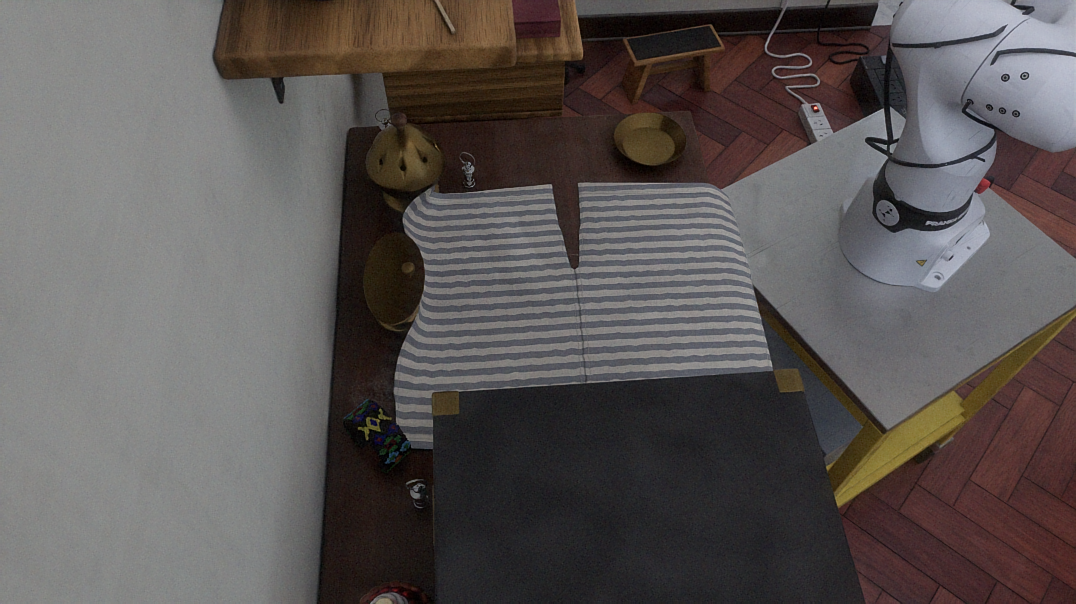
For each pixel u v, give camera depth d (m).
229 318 0.548
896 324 1.131
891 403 1.064
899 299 1.154
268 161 0.672
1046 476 1.659
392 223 0.977
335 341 0.911
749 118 2.215
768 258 1.191
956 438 1.703
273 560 0.617
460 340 0.886
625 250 0.954
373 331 0.894
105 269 0.375
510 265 0.942
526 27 1.059
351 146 1.046
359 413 0.780
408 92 1.105
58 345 0.330
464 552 0.592
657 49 2.137
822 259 1.191
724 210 0.999
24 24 0.320
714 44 2.150
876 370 1.090
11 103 0.308
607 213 0.985
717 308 0.911
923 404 1.063
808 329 1.125
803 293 1.158
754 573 0.586
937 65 0.928
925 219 1.067
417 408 0.839
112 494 0.368
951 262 1.178
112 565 0.364
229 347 0.544
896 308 1.145
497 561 0.589
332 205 0.942
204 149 0.519
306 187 0.810
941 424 1.479
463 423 0.648
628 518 0.607
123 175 0.400
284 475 0.663
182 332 0.463
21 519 0.298
